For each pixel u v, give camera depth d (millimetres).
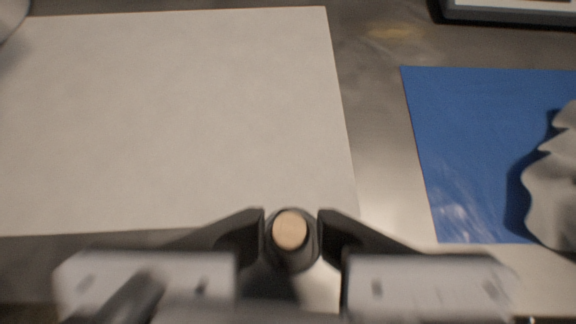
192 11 328
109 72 281
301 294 185
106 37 306
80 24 317
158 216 210
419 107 260
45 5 335
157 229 206
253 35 308
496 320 60
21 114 255
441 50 299
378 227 207
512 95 268
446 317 60
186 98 264
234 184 222
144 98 264
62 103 261
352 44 302
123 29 312
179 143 240
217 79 276
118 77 277
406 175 227
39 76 278
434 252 67
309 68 284
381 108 260
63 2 338
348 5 336
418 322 59
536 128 249
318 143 241
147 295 52
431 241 202
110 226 206
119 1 339
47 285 187
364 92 270
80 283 59
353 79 278
